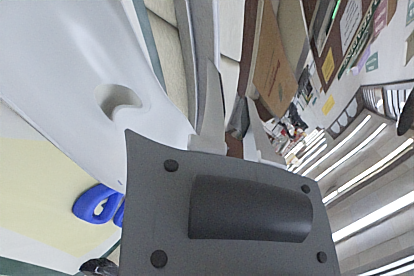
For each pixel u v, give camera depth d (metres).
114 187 0.123
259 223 0.056
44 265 0.150
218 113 0.076
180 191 0.051
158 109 0.145
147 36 0.142
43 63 0.105
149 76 0.127
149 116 0.147
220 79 0.085
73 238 0.153
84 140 0.114
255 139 0.085
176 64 0.168
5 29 0.098
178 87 0.176
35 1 0.100
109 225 0.182
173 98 0.175
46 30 0.104
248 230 0.056
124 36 0.116
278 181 0.076
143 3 0.138
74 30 0.106
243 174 0.066
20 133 0.109
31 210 0.125
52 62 0.107
